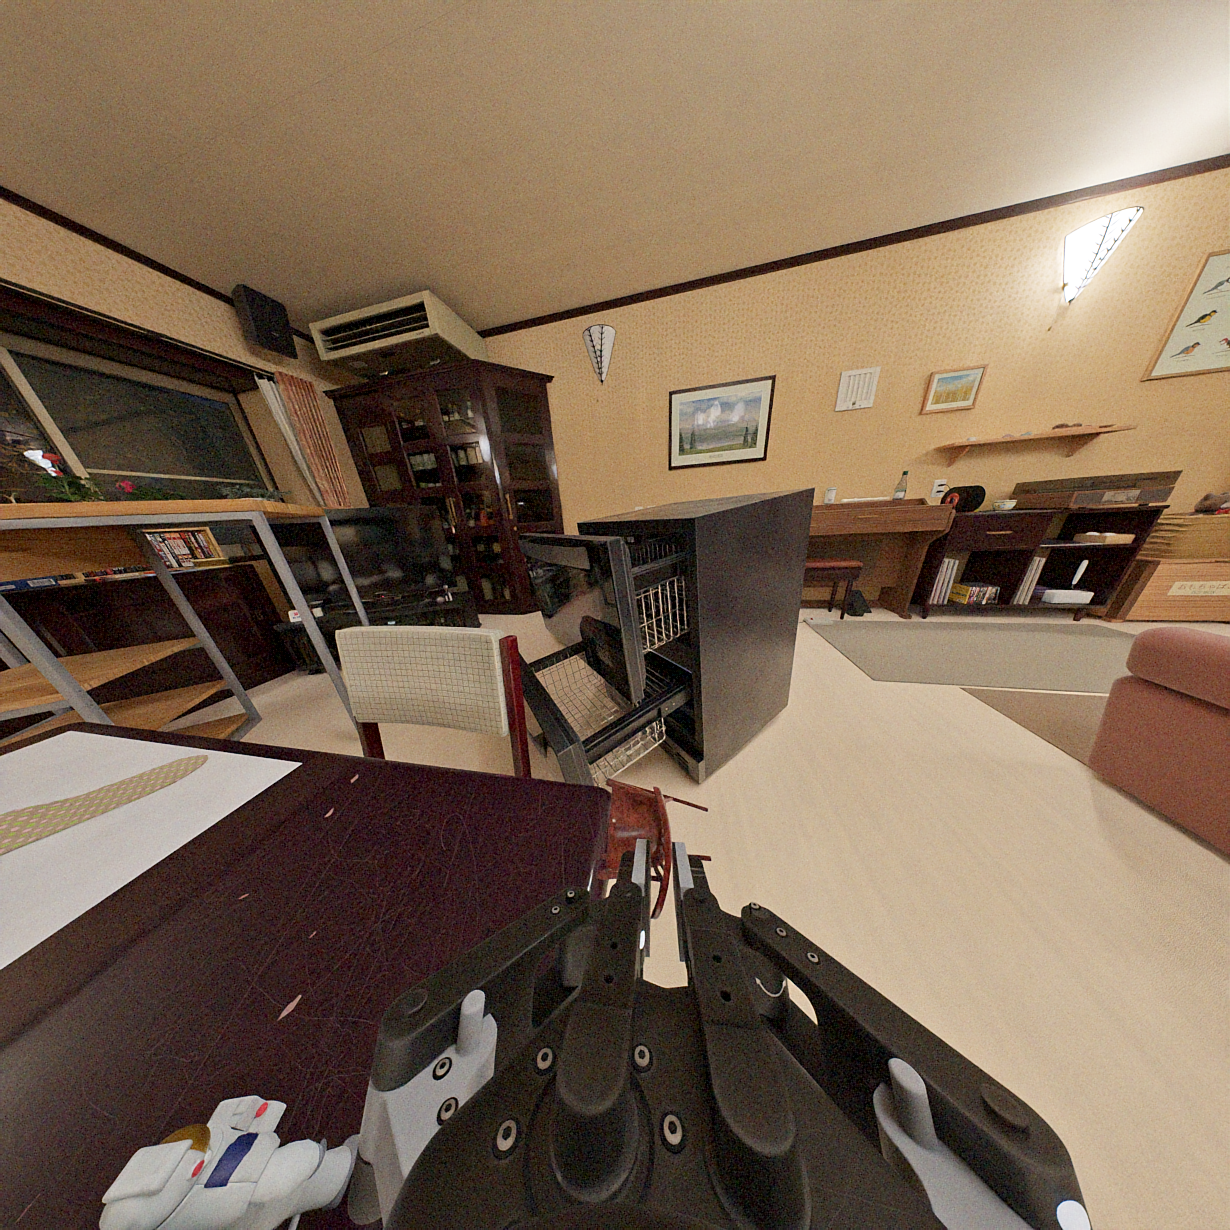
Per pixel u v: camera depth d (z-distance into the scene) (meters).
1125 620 1.835
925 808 0.801
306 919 0.213
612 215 1.472
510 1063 0.054
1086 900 0.603
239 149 1.135
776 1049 0.056
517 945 0.078
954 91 1.099
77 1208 0.124
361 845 0.261
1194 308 1.547
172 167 1.176
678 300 1.981
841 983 0.068
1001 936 0.561
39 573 0.806
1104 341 1.661
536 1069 0.053
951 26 0.947
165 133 1.078
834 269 1.778
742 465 2.254
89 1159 0.134
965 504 1.775
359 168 1.217
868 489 2.142
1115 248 1.540
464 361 2.006
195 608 1.503
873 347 1.866
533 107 1.071
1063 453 1.860
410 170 1.235
